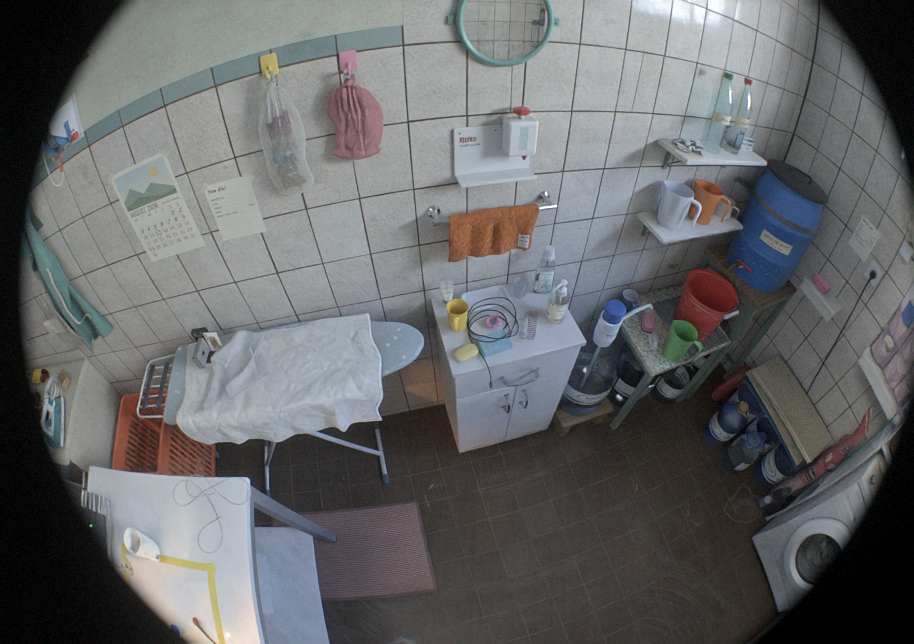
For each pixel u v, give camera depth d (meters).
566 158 1.114
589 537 1.443
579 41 0.849
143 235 0.844
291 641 0.870
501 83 0.896
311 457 1.711
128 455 1.087
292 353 1.133
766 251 1.291
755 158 1.130
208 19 0.549
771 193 1.193
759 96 1.078
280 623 0.923
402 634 1.114
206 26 0.559
